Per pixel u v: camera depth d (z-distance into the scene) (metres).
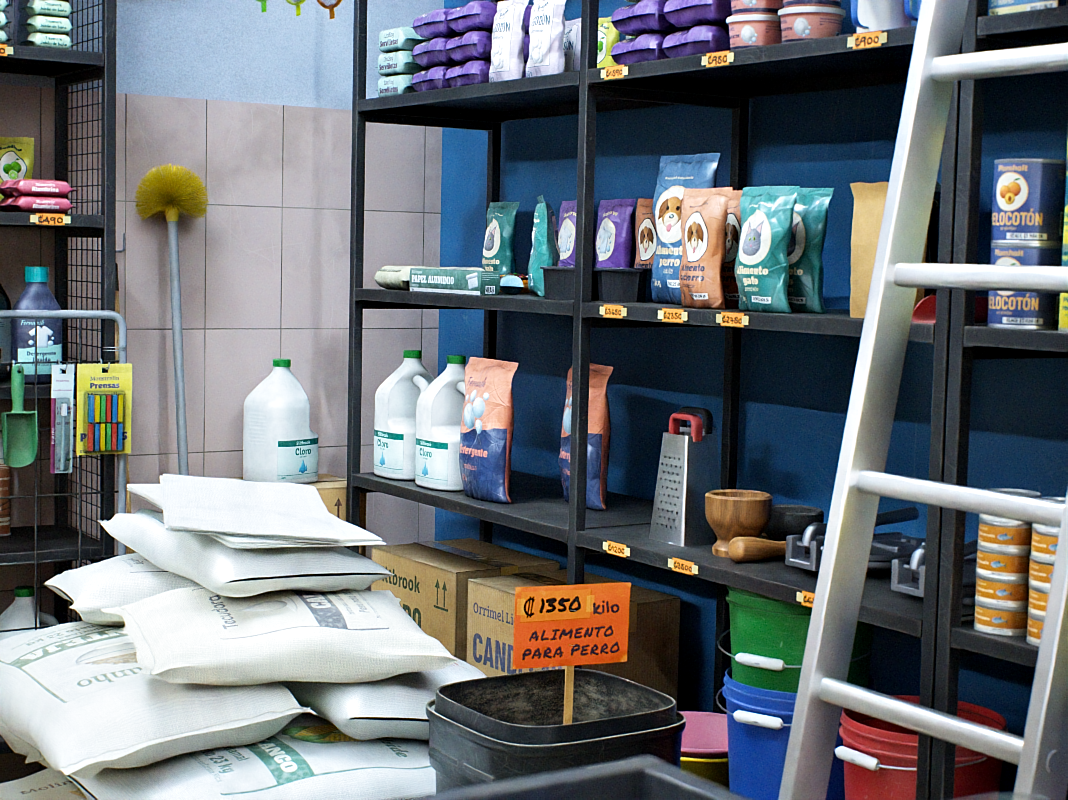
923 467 3.139
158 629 3.046
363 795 2.987
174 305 4.069
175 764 2.973
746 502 3.054
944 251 2.523
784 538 3.199
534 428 4.213
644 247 3.659
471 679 2.956
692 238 3.087
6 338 3.819
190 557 3.155
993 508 2.122
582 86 3.279
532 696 3.025
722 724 3.443
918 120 2.328
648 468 3.832
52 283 4.023
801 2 2.833
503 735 2.688
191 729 2.939
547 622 2.968
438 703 2.852
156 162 4.135
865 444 2.324
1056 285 2.099
